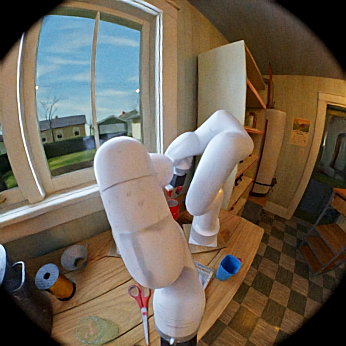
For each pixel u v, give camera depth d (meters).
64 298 0.195
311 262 0.676
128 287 0.297
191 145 0.360
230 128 0.284
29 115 0.264
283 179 1.509
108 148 0.119
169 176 0.259
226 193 0.730
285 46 0.520
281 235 1.242
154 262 0.098
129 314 0.213
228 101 0.556
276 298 0.556
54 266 0.224
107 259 0.390
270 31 0.435
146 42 0.448
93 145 8.194
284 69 0.895
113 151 0.118
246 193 1.409
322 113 0.794
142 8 0.285
